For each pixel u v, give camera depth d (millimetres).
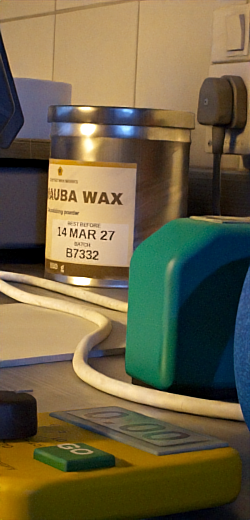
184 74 1243
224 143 1099
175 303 514
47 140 1075
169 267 514
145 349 531
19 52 1581
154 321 523
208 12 1205
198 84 1221
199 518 356
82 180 934
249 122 1066
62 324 710
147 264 531
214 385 526
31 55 1550
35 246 1091
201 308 518
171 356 516
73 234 941
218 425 480
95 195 930
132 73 1333
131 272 545
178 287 513
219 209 1079
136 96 1326
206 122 1070
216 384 526
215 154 1077
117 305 801
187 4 1238
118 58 1359
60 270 951
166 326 515
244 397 383
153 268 525
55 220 956
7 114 383
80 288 929
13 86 426
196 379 520
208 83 1066
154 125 926
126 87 1344
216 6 1193
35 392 527
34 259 1150
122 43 1351
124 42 1348
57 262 954
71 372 578
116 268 933
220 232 519
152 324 525
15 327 689
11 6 1601
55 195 955
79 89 1439
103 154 927
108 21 1378
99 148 927
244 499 378
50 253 964
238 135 1080
